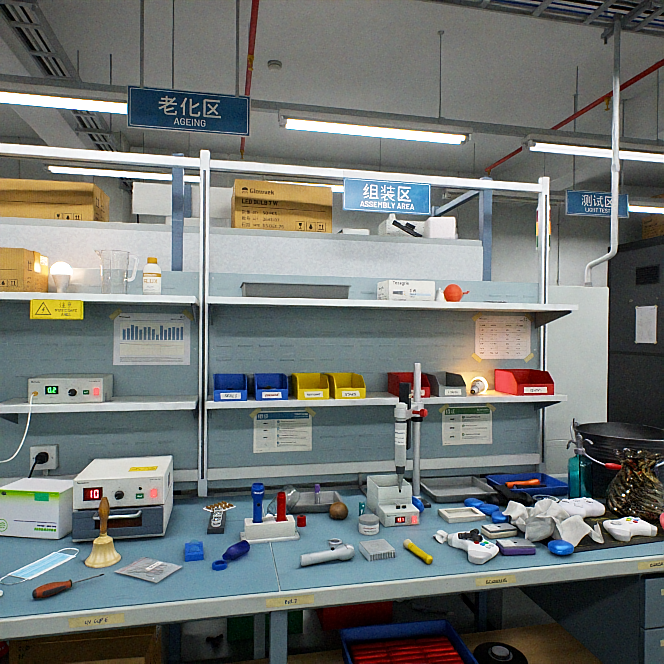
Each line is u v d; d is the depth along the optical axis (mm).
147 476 1420
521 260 6283
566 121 3745
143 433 1763
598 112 4416
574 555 1343
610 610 1530
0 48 2789
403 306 1699
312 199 2120
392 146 5277
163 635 2066
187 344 1789
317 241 1981
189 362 1786
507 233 6241
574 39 3319
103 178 4936
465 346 2005
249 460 1839
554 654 1856
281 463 1863
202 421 1784
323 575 1220
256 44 3412
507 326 2042
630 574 1379
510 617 2176
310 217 2119
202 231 1779
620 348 6315
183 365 1788
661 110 3852
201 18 3132
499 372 1991
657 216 5972
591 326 2244
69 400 1571
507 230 6240
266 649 1982
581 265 6456
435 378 1832
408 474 1964
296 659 1814
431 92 4075
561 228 6393
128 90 2406
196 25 3205
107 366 1737
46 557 1300
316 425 1888
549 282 6366
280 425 1859
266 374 1838
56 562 1273
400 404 1553
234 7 3022
